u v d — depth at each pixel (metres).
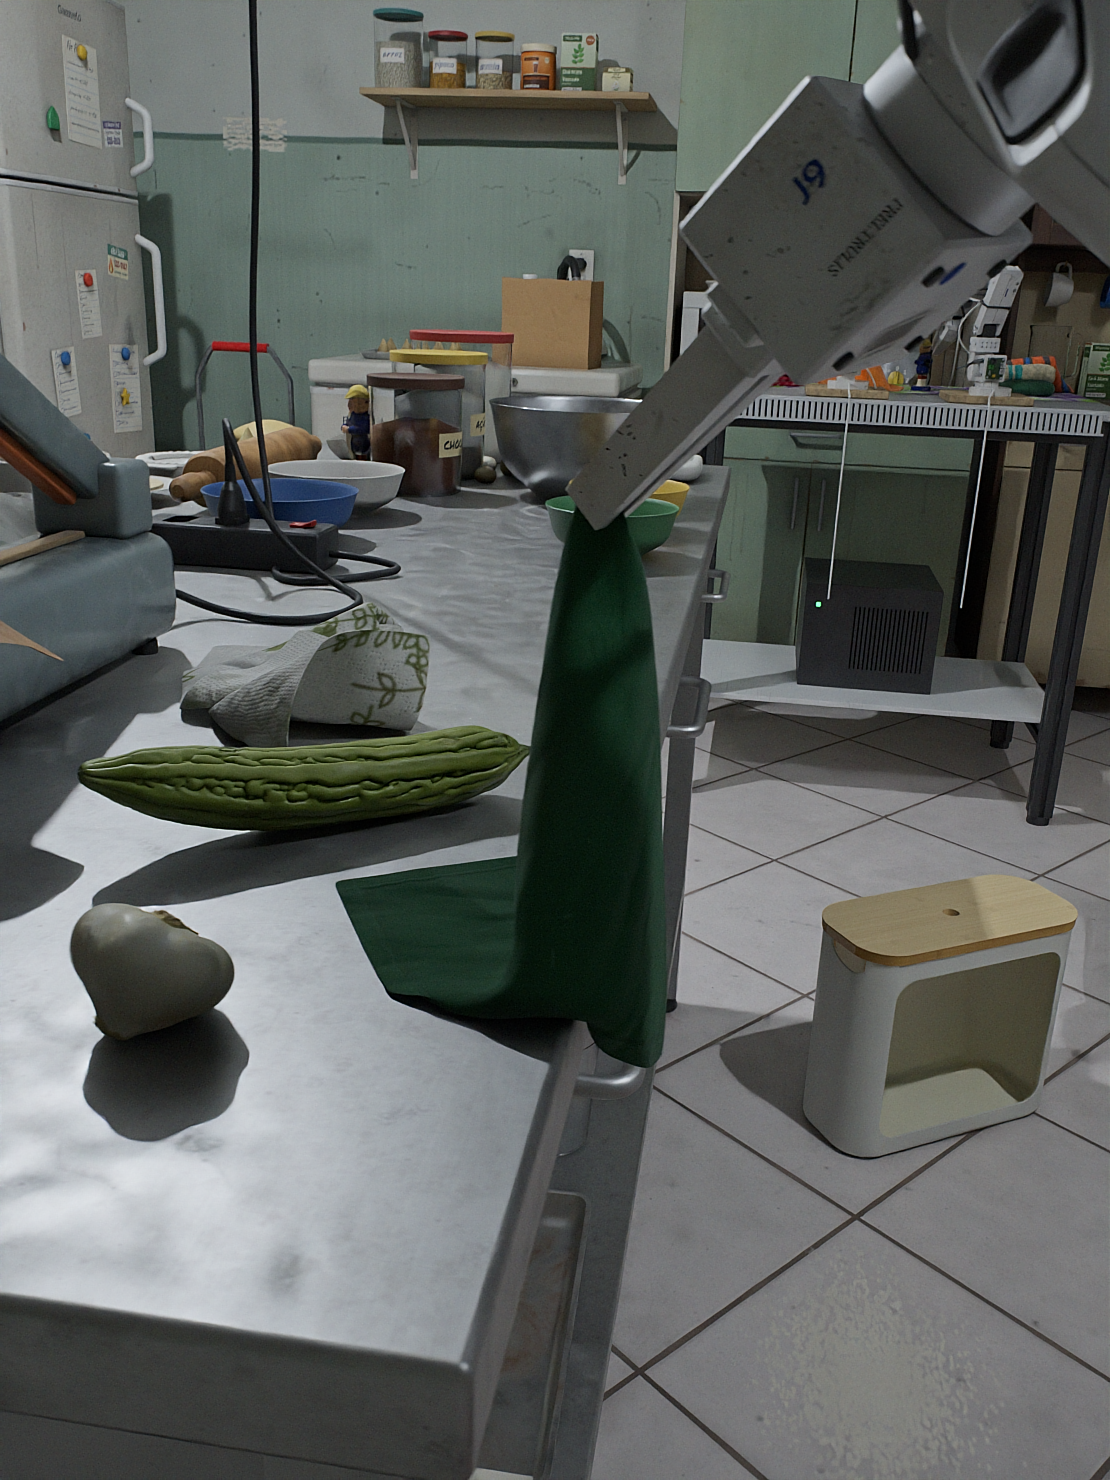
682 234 0.340
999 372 2.579
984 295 2.682
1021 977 1.864
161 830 0.542
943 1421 1.317
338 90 3.743
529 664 0.806
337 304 3.942
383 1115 0.361
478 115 3.707
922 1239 1.573
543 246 3.796
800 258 0.324
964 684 3.060
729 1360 1.382
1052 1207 1.638
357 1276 0.302
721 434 3.204
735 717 3.523
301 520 1.110
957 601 3.945
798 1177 1.676
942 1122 1.796
